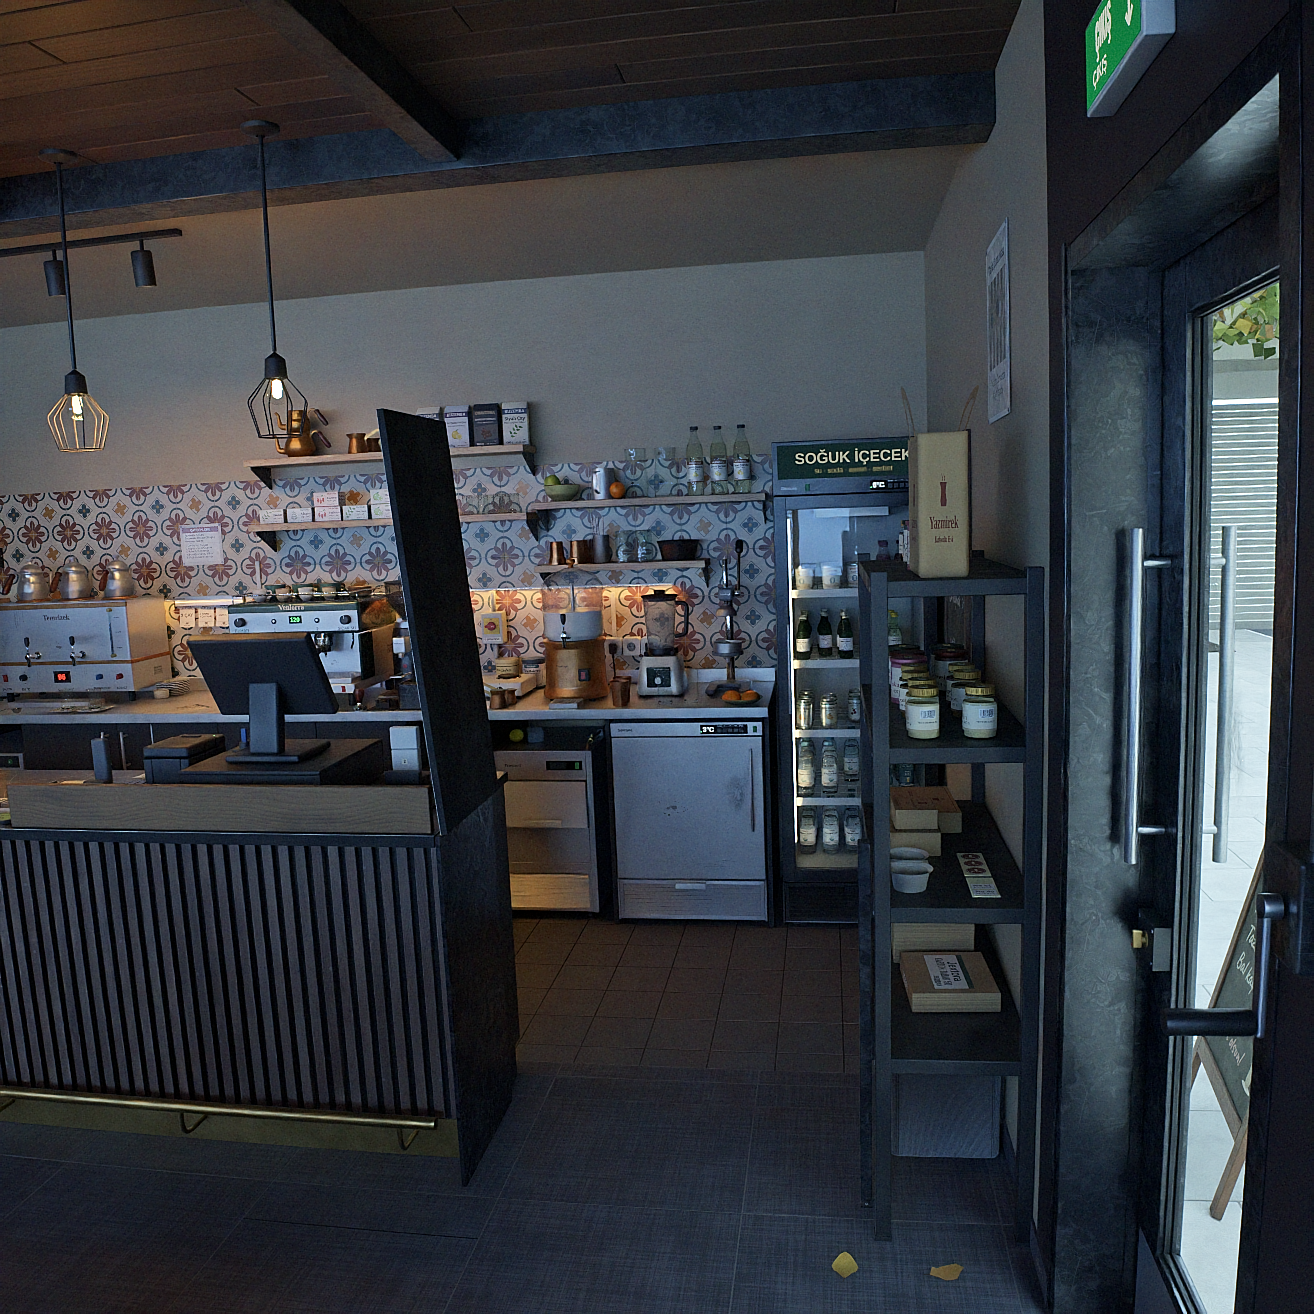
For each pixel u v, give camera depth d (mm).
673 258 4475
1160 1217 1951
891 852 2564
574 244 4172
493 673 4997
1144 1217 2042
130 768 4663
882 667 2256
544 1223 2544
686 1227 2510
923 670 2582
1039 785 2240
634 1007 3676
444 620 2707
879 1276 2312
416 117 2495
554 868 4470
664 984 3849
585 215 3768
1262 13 1016
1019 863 2541
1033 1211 2372
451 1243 2480
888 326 4548
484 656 5007
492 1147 2870
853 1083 3123
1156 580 1924
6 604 4971
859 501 4031
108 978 2903
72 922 2897
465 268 4491
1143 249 1728
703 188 3502
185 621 5197
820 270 4559
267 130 2728
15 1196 2680
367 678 4670
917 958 2775
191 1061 2898
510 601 4954
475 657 2908
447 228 3854
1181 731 1832
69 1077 2969
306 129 2785
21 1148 2901
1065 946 2043
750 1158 2776
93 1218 2590
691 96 2685
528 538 4901
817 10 2228
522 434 4716
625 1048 3392
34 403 5189
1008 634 2646
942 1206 2541
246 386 5011
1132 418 1897
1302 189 951
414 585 2535
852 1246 2415
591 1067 3281
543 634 4950
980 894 2366
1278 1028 1049
